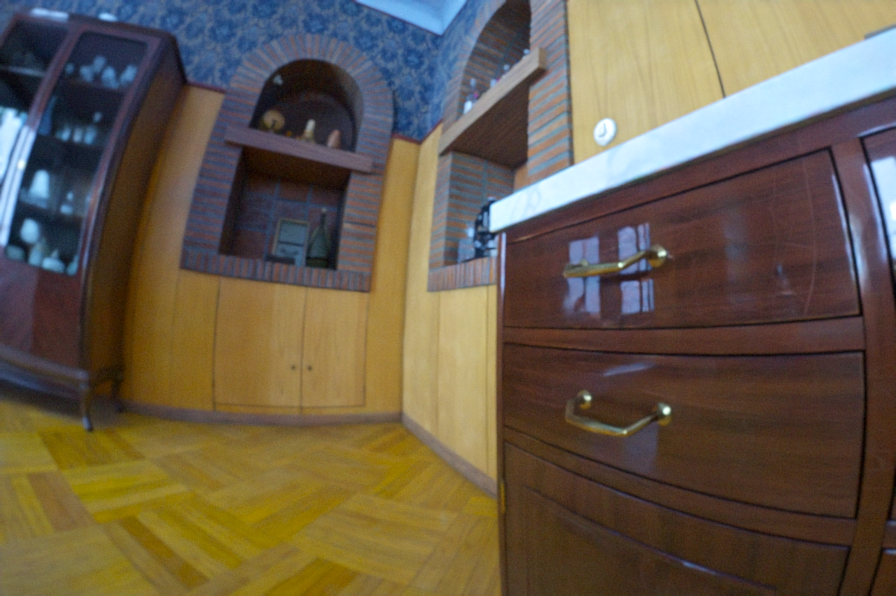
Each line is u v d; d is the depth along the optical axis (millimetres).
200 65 1436
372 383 1810
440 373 1519
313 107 2201
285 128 2015
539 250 421
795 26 560
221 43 1529
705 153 259
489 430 1141
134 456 597
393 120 2262
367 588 494
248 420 1307
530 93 1256
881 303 156
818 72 192
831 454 156
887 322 151
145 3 1145
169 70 1117
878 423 140
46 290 527
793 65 562
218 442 1003
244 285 1476
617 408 292
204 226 1368
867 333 159
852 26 469
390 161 2181
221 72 1527
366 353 1833
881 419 139
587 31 1089
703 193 267
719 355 241
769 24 605
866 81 166
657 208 300
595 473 293
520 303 433
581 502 297
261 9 1714
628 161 318
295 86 2093
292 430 1384
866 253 168
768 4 608
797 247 204
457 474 1199
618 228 332
